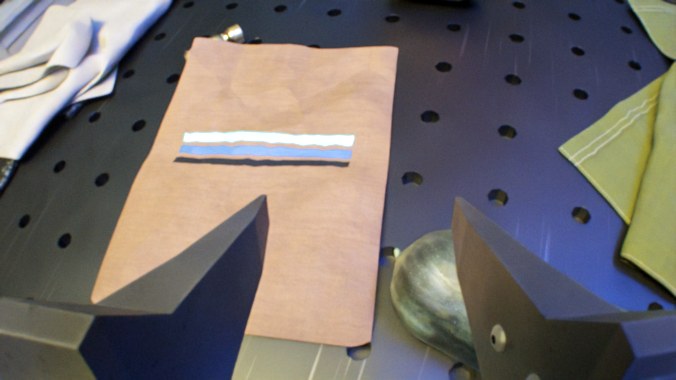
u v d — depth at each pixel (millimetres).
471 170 268
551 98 296
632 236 216
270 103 311
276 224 248
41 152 325
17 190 304
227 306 98
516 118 288
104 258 256
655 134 247
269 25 379
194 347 82
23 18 1100
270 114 305
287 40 362
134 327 62
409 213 256
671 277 199
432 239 192
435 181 266
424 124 293
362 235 240
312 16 379
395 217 255
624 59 314
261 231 119
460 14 361
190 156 297
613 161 256
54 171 312
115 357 57
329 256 232
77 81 336
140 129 335
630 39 328
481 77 314
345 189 256
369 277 228
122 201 284
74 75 336
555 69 312
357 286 225
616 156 258
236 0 412
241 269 105
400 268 195
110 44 356
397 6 375
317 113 301
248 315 112
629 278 214
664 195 221
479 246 101
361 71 322
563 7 359
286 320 220
